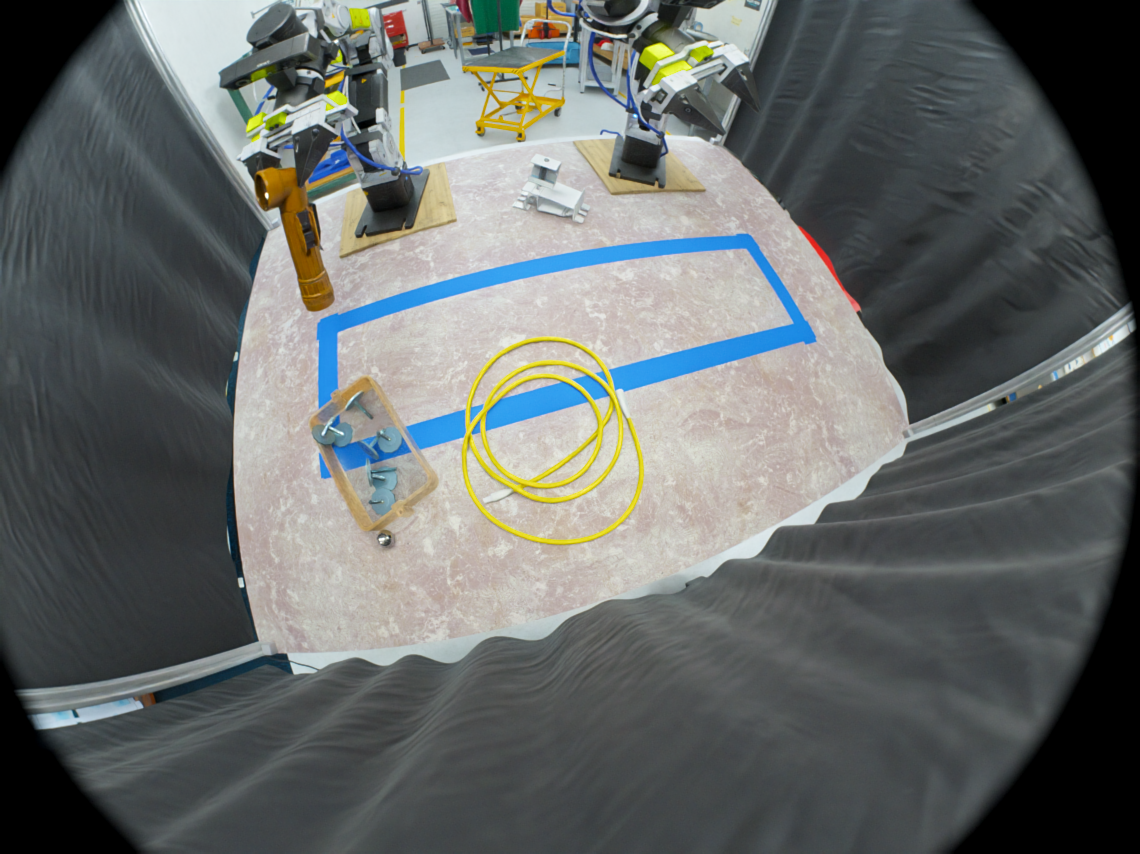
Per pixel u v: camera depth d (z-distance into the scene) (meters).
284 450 0.433
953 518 0.137
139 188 0.192
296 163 0.246
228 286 0.466
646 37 0.210
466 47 2.739
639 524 0.412
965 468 0.214
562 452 0.440
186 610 0.241
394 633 0.362
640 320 0.504
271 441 0.437
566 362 0.472
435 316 0.503
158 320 0.293
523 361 0.479
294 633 0.349
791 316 0.520
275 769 0.095
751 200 0.629
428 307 0.508
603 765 0.109
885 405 0.470
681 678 0.160
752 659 0.158
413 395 0.462
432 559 0.395
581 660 0.244
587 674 0.215
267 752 0.119
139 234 0.226
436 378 0.470
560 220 0.572
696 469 0.434
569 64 2.823
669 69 0.220
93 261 0.145
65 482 0.112
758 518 0.412
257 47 0.123
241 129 1.131
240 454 0.428
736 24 1.347
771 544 0.386
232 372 1.455
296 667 1.017
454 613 0.375
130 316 0.235
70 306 0.121
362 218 0.560
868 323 0.516
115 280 0.194
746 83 0.231
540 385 0.468
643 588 1.185
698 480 0.429
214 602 0.297
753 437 0.448
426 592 0.382
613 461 0.430
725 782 0.069
